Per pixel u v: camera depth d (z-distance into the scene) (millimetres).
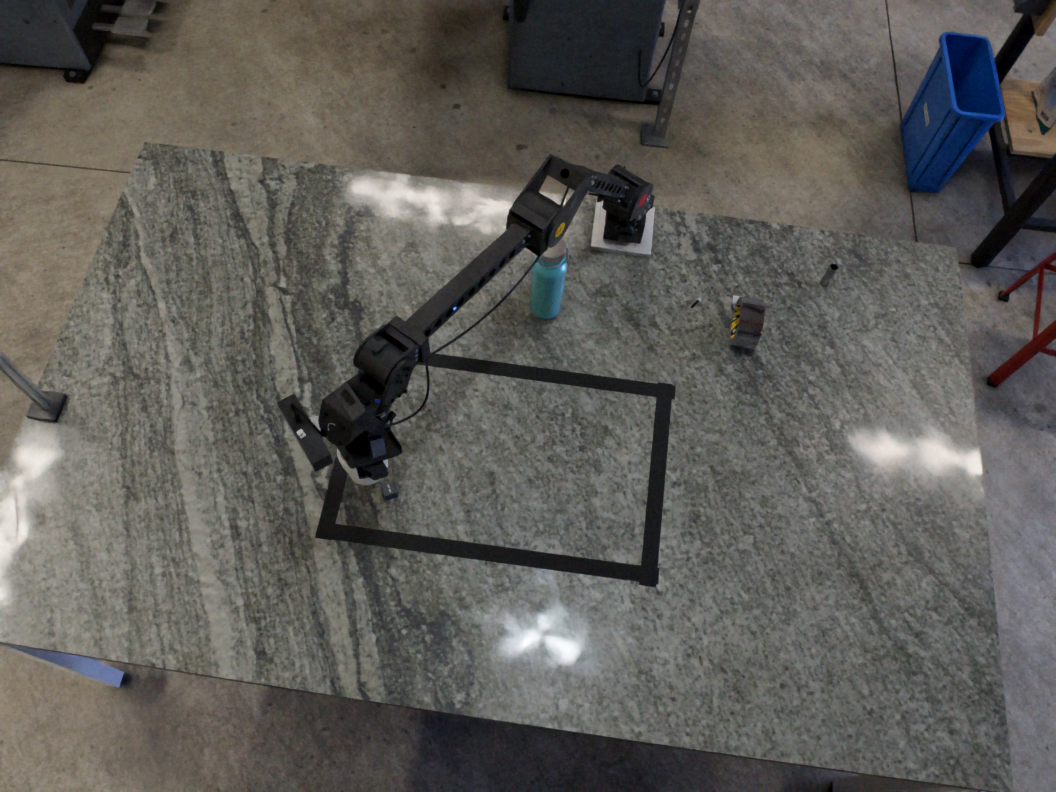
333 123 3027
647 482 1664
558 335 1804
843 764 1447
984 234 2902
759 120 3098
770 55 3249
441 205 1946
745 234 1937
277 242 1887
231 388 1725
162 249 1870
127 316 1792
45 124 2987
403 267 1868
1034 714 2208
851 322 1842
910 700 1497
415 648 1511
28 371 2557
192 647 1499
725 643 1532
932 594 1583
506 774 2109
